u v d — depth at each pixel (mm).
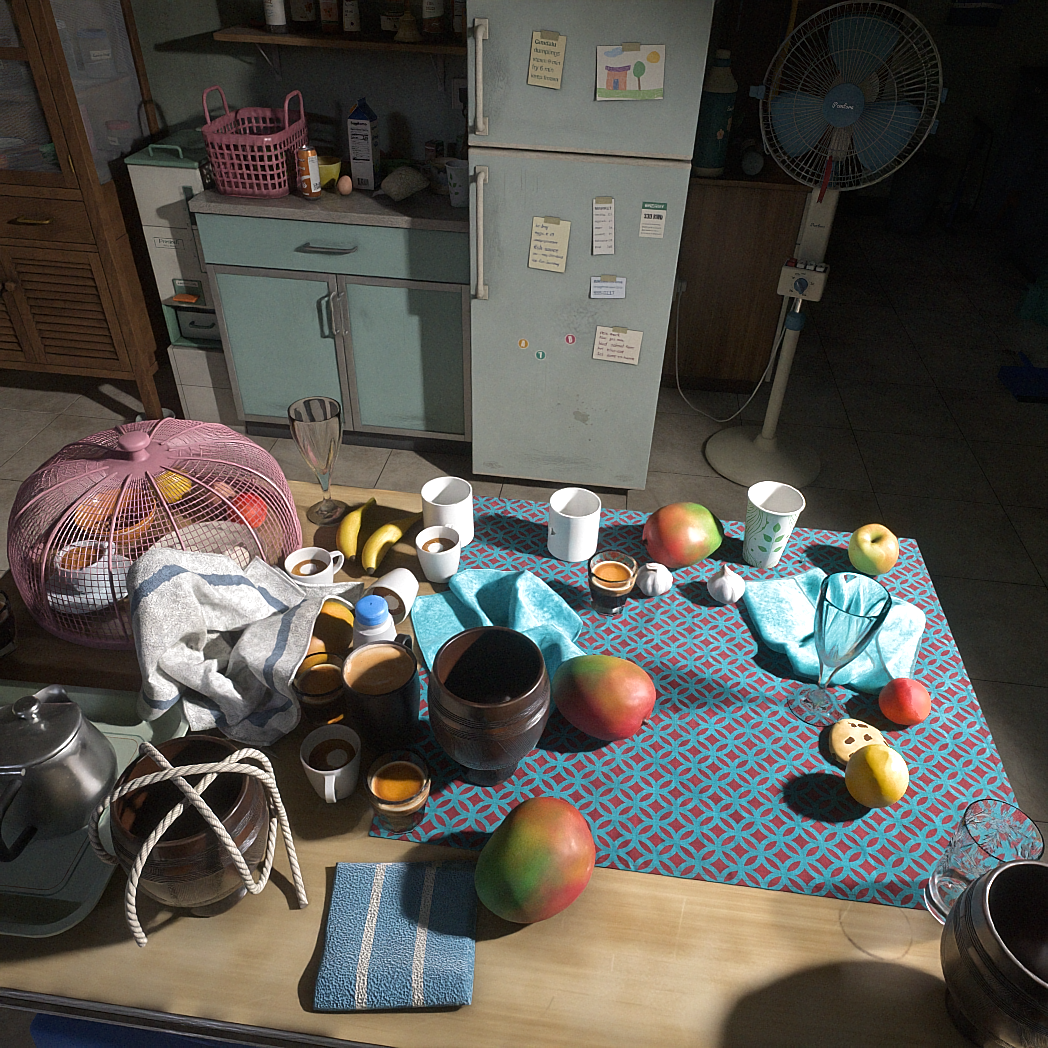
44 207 2410
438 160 2450
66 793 815
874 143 2135
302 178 2320
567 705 937
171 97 2645
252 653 952
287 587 1074
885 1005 746
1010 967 624
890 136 2118
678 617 1131
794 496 1191
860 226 4872
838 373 3372
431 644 1063
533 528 1276
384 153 2600
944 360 3499
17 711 799
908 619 1109
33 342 2696
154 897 714
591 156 1997
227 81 2595
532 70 1893
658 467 2784
